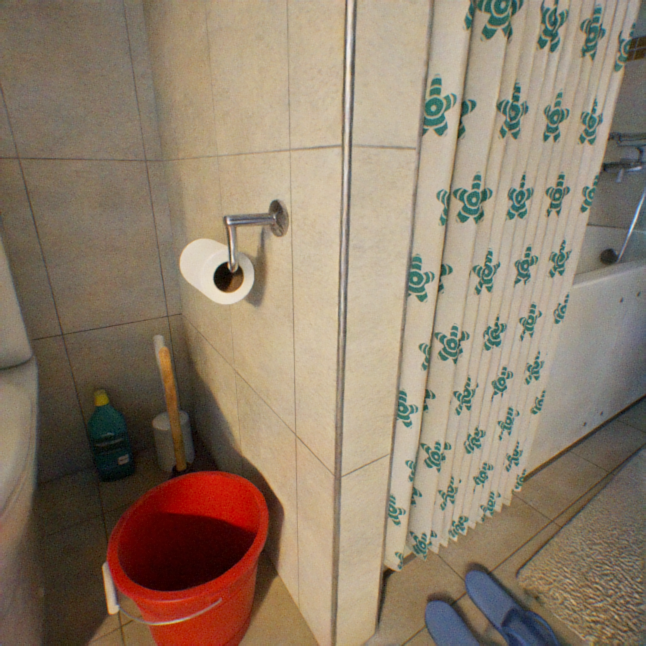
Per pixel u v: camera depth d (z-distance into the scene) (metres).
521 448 0.716
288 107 0.443
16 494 0.454
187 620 0.574
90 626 0.716
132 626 0.716
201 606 0.567
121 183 0.934
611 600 0.757
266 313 0.607
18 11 0.756
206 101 0.648
